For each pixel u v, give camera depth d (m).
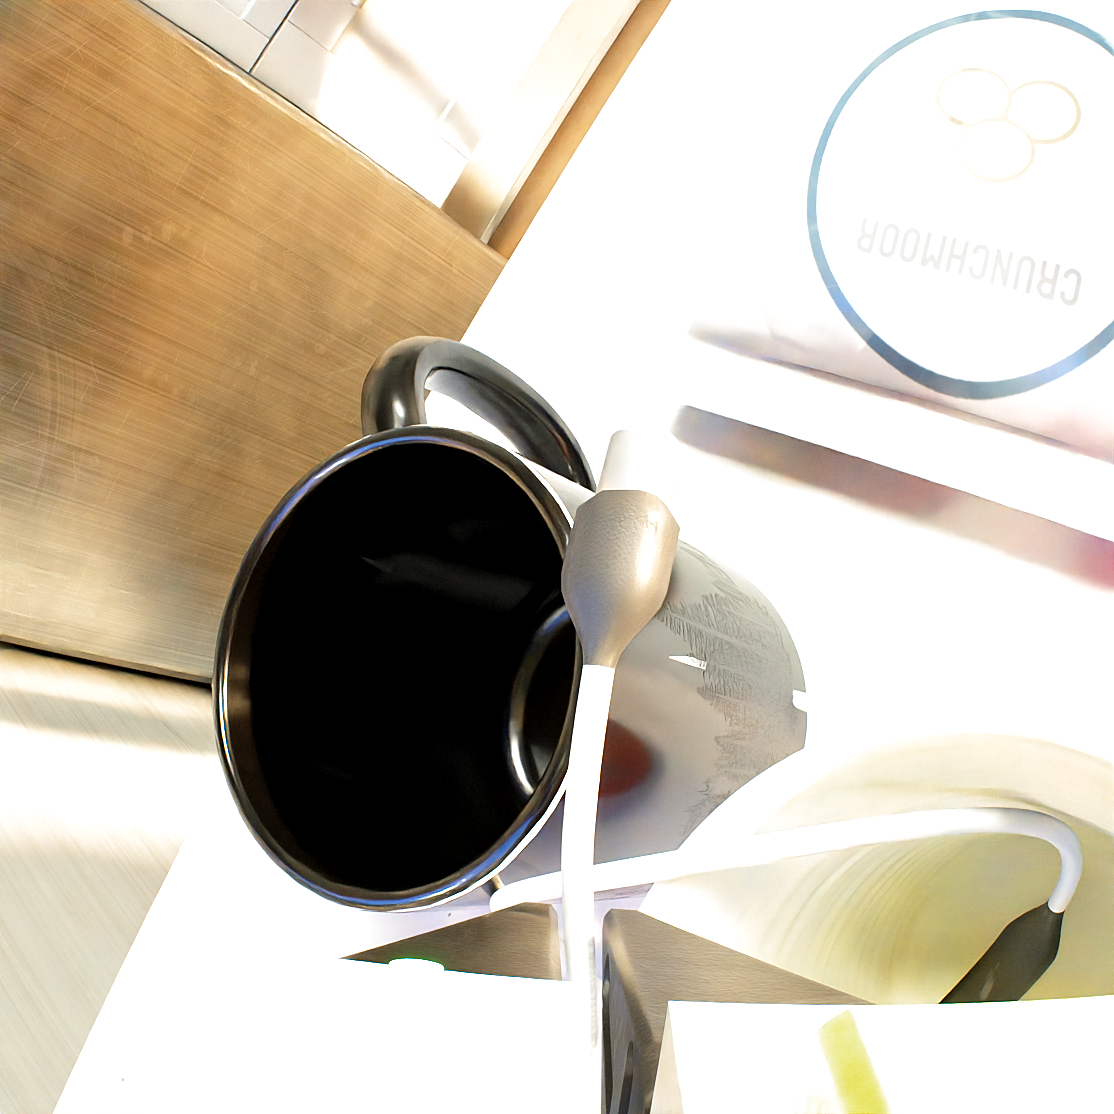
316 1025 0.062
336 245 1.043
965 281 0.212
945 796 0.143
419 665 0.254
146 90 0.824
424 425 0.194
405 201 1.074
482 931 0.115
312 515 0.211
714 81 0.297
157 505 1.040
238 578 0.209
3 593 0.954
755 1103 0.059
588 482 0.270
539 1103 0.057
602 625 0.126
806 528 0.256
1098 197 0.197
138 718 1.071
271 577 0.213
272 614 0.216
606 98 1.277
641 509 0.127
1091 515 0.208
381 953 0.101
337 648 0.232
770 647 0.233
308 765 0.217
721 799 0.213
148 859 0.841
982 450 0.223
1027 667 0.222
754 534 0.262
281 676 0.219
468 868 0.169
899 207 0.220
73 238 0.846
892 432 0.234
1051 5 0.204
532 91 1.250
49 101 0.768
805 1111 0.051
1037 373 0.207
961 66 0.215
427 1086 0.057
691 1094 0.060
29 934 0.657
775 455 0.264
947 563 0.237
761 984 0.099
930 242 0.216
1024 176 0.206
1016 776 0.129
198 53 0.840
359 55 1.003
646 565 0.125
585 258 0.306
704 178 0.291
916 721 0.128
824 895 0.164
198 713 1.173
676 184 0.296
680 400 0.263
